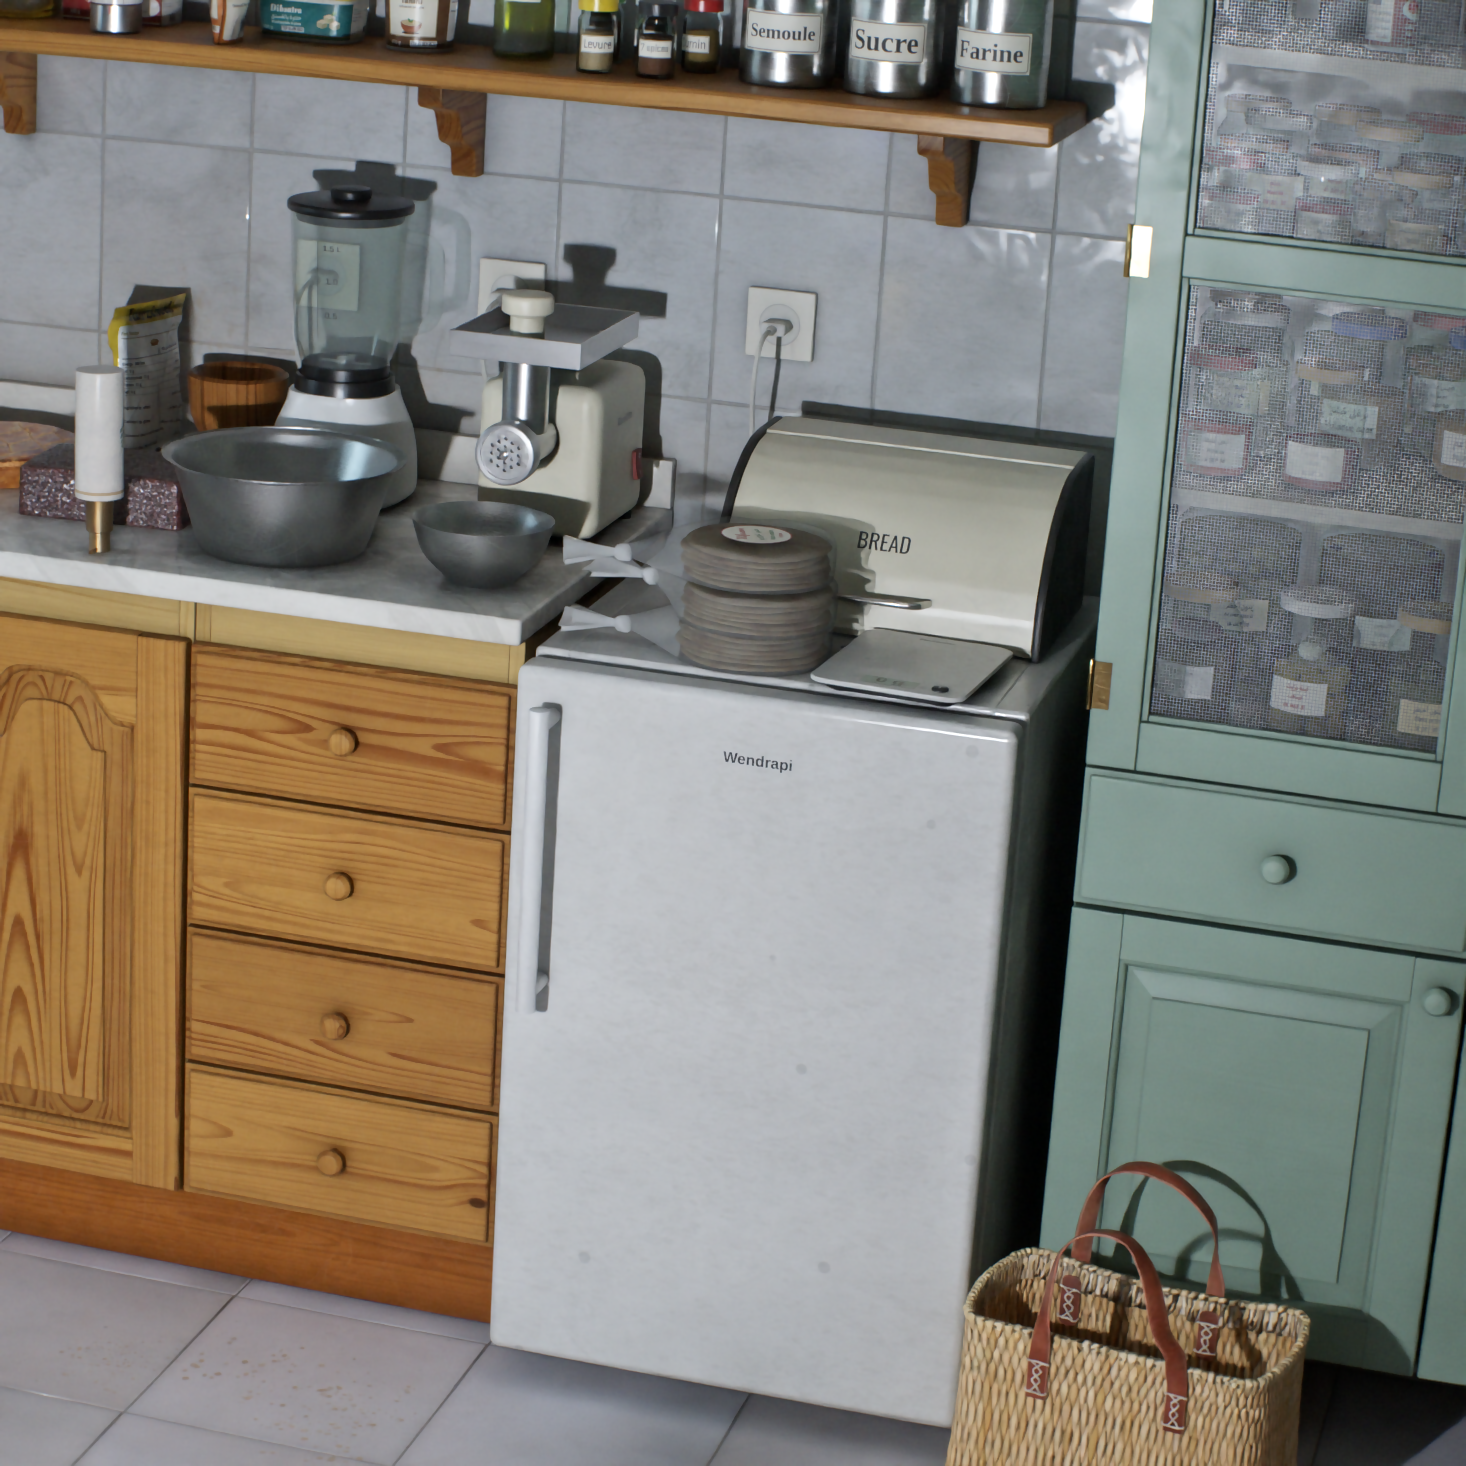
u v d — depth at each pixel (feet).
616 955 12.949
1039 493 13.297
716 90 13.399
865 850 12.582
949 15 13.806
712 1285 13.200
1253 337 12.350
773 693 12.605
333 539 13.374
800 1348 13.172
